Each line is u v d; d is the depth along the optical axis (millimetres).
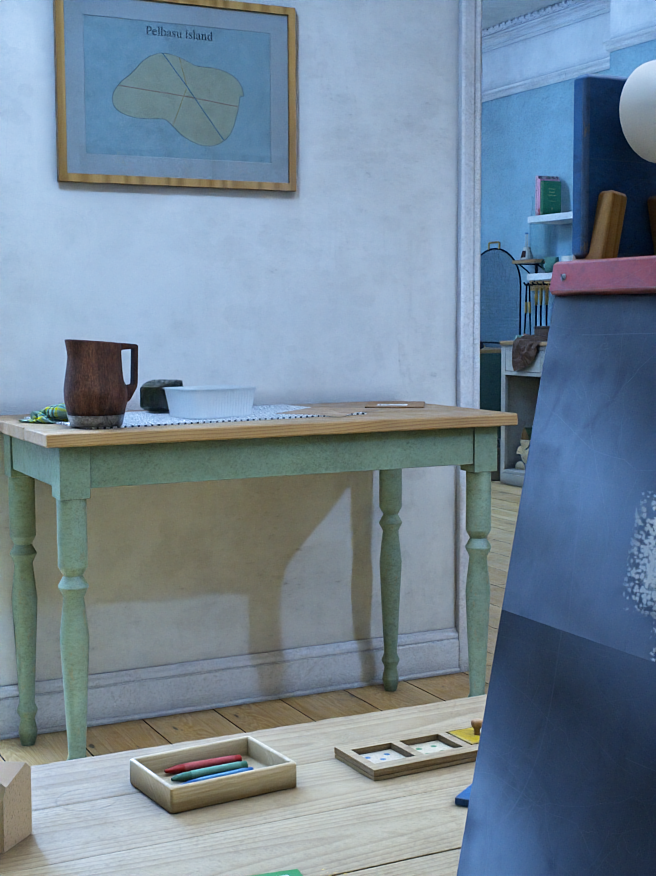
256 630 3455
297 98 3384
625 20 6922
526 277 8336
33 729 3100
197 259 3297
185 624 3363
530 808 927
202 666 3379
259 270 3375
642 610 855
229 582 3409
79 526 2661
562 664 919
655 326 885
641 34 6787
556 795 904
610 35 7036
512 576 986
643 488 872
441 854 1243
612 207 964
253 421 2871
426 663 3680
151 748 1552
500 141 8524
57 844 1271
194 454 2763
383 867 1214
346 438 2922
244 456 2815
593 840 865
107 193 3180
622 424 900
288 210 3398
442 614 3712
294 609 3500
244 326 3369
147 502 3290
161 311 3266
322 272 3456
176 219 3264
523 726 948
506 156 8472
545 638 940
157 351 3270
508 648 977
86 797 1395
